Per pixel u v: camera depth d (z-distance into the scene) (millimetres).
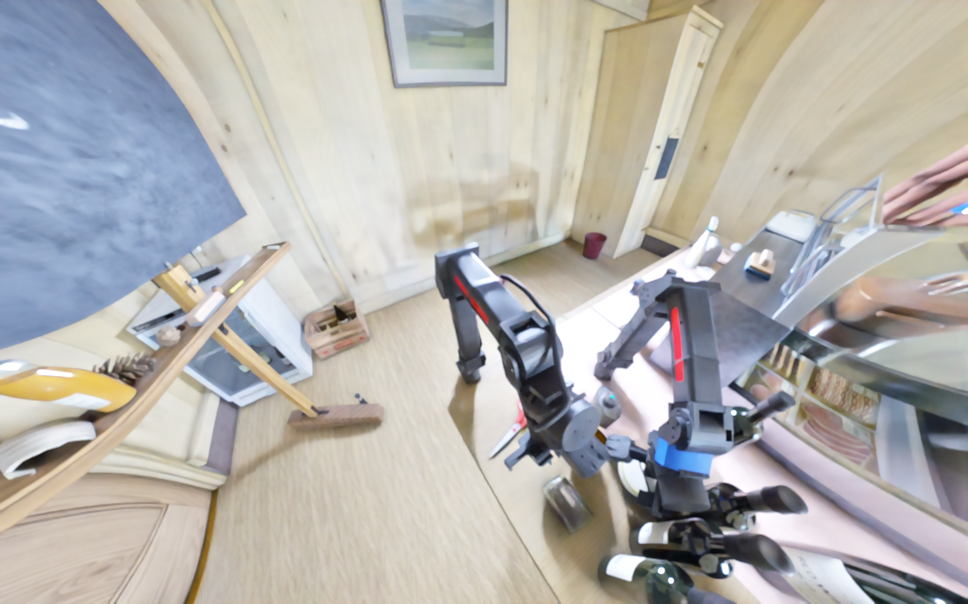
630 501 455
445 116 1475
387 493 1055
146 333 865
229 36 772
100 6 470
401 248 1898
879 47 1031
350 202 1503
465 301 493
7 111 363
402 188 1626
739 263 553
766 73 1263
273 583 768
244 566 802
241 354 824
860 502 359
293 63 940
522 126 1784
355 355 1721
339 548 881
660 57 1364
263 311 1239
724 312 481
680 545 272
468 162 1753
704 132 1722
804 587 284
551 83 1665
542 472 520
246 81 881
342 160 1336
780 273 512
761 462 461
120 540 663
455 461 1158
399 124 1373
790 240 662
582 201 2576
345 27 948
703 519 280
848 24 1060
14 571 551
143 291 1006
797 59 1166
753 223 1688
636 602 254
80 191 400
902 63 1013
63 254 376
